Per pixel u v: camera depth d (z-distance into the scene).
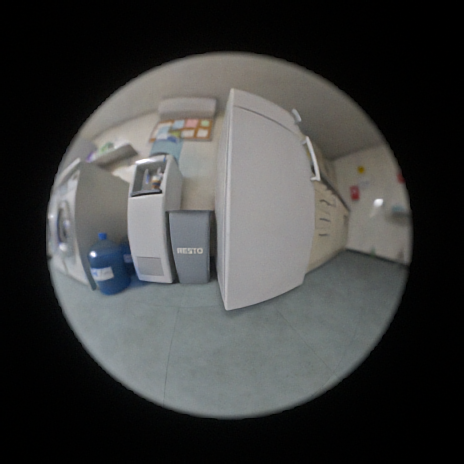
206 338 0.205
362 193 0.538
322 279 0.477
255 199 0.276
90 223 0.180
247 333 0.231
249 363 0.113
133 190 0.358
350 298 0.192
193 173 0.741
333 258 0.811
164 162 0.369
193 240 0.498
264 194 0.281
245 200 0.268
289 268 0.372
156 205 0.407
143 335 0.131
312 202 0.362
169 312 0.287
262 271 0.326
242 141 0.231
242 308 0.368
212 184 0.807
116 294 0.232
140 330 0.143
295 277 0.404
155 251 0.441
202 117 0.588
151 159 0.338
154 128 0.449
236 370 0.092
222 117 0.647
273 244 0.320
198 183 0.772
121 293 0.260
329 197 0.506
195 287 0.512
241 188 0.259
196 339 0.194
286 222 0.323
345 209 0.753
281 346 0.151
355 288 0.227
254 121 0.220
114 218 0.403
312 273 0.596
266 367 0.089
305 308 0.290
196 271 0.534
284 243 0.335
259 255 0.310
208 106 0.442
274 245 0.322
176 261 0.492
